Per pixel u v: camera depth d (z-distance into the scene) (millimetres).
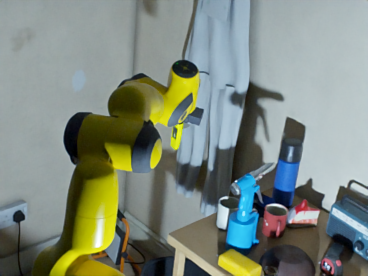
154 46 3115
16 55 2818
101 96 3211
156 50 3112
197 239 2373
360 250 2355
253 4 2628
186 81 1889
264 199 2503
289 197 2557
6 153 2984
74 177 1490
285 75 2601
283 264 2220
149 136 1516
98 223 1501
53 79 2989
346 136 2468
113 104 1584
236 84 2688
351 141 2458
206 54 2780
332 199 2588
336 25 2381
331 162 2547
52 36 2897
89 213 1487
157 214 3426
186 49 2965
